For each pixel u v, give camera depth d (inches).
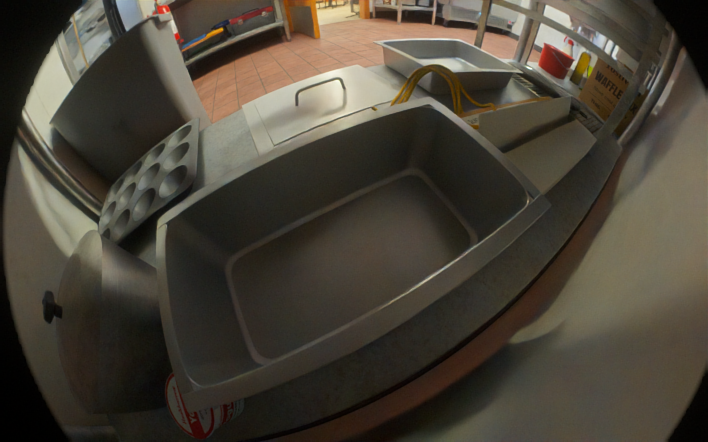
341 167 8.75
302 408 6.31
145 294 5.44
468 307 8.03
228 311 7.39
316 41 51.50
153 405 4.08
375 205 10.27
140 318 4.65
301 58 42.93
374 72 17.89
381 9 70.14
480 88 16.30
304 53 45.13
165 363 5.14
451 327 7.70
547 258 8.79
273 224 9.18
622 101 7.19
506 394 4.14
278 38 61.29
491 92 16.58
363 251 9.21
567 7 7.25
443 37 54.37
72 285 2.55
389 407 8.14
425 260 8.94
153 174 12.11
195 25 39.79
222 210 7.02
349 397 6.58
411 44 18.22
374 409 8.73
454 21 81.38
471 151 7.48
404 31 56.53
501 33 77.21
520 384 4.11
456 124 7.46
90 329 2.35
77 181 7.38
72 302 2.27
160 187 10.38
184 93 14.61
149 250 9.51
